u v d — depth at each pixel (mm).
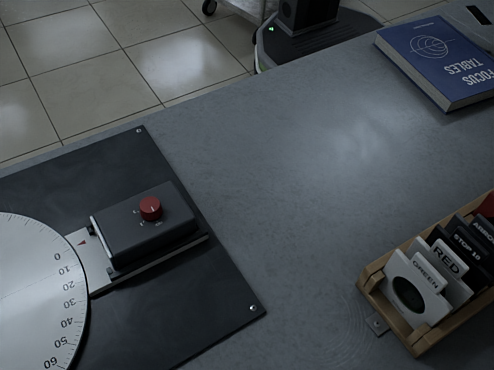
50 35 2267
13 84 2030
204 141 711
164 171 663
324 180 672
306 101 778
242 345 517
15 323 506
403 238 614
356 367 507
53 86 2032
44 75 2076
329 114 760
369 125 748
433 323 484
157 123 731
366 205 646
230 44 2279
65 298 526
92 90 2025
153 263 563
